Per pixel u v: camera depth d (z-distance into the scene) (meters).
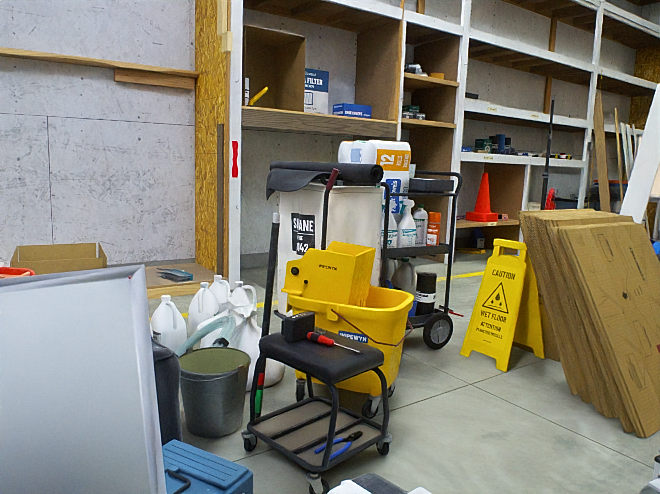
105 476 0.925
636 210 4.129
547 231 2.177
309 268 1.972
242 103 3.715
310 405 1.849
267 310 1.674
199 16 3.892
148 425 0.980
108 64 3.564
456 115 4.898
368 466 1.628
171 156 4.039
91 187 3.735
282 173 2.615
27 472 0.842
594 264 2.077
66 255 2.654
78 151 3.647
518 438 1.828
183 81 3.942
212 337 2.448
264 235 4.631
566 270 2.050
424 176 5.301
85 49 3.568
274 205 4.642
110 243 3.874
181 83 3.936
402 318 1.977
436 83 4.858
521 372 2.434
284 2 4.208
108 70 3.676
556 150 7.067
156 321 2.416
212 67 3.741
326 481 1.460
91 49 3.590
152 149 3.946
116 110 3.751
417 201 5.409
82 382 0.905
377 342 1.817
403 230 2.567
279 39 3.988
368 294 2.178
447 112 4.988
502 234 6.014
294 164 2.674
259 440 1.758
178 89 3.988
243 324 2.201
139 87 3.819
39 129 3.482
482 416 1.986
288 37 3.913
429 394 2.167
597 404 2.043
